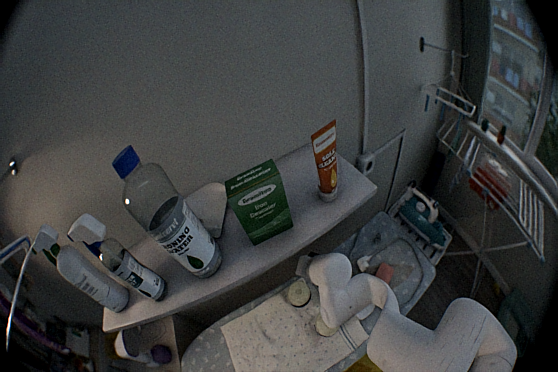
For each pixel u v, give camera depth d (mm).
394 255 555
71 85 160
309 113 453
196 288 287
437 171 1164
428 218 521
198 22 243
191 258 250
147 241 405
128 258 221
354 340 413
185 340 624
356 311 293
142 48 219
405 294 443
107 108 235
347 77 438
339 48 381
